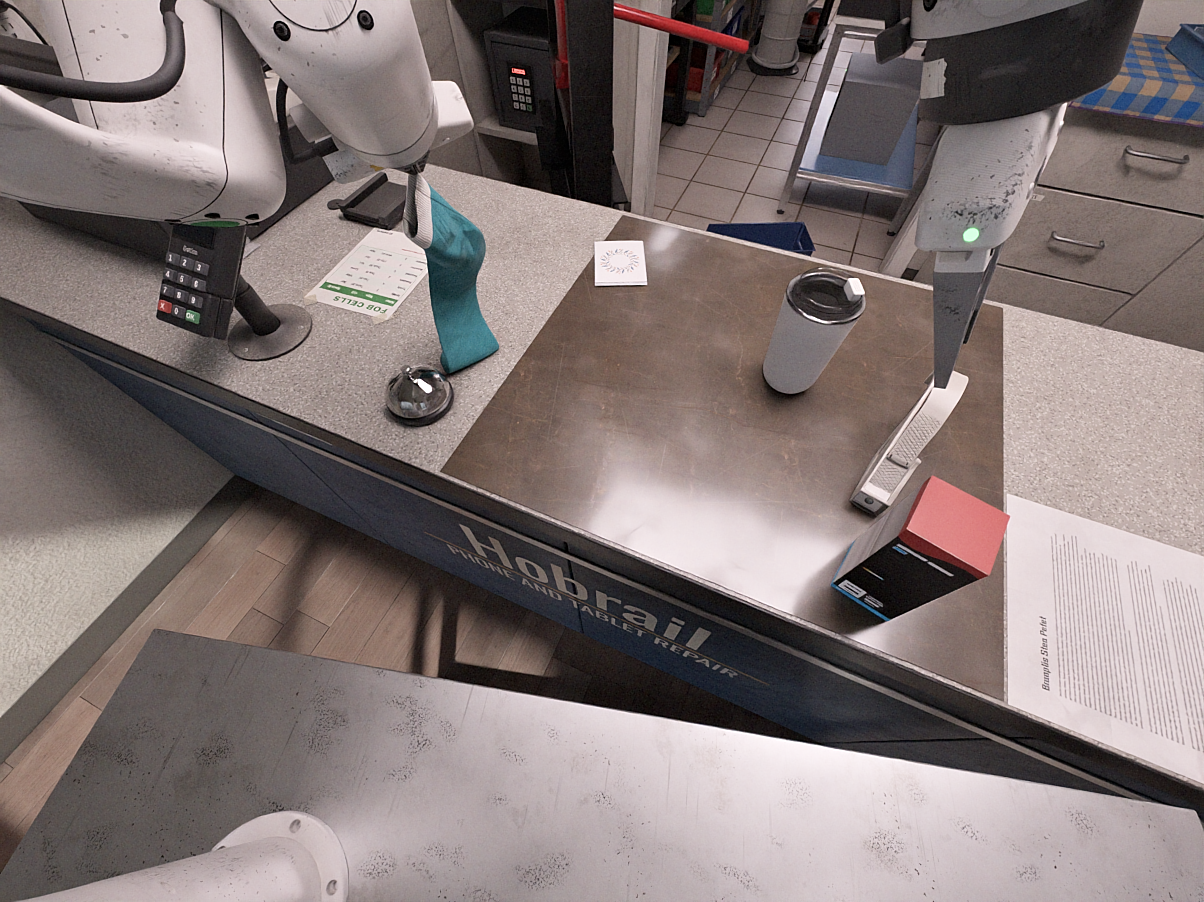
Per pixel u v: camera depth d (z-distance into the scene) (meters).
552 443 0.583
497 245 0.793
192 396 0.887
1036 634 0.462
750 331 0.681
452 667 1.306
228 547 1.495
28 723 1.219
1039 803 0.386
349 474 0.890
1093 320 1.611
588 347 0.667
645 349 0.664
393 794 0.393
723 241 0.792
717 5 2.520
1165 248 1.388
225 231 0.553
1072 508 0.533
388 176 0.908
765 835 0.377
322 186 0.883
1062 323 0.687
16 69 0.143
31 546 1.103
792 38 3.136
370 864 0.369
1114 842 0.373
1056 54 0.160
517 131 1.920
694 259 0.767
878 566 0.417
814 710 0.880
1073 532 0.517
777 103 3.052
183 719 0.423
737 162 2.678
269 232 0.817
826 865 0.367
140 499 1.284
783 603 0.479
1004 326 0.685
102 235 0.783
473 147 2.014
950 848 0.372
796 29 3.108
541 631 1.354
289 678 0.439
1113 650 0.454
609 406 0.612
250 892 0.294
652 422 0.598
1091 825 0.379
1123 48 0.164
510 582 1.085
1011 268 1.590
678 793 0.392
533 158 2.315
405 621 1.372
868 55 2.153
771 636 0.648
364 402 0.620
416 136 0.299
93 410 1.123
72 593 1.212
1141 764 0.409
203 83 0.203
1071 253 1.488
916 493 0.399
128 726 0.420
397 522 1.064
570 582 0.860
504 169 2.226
